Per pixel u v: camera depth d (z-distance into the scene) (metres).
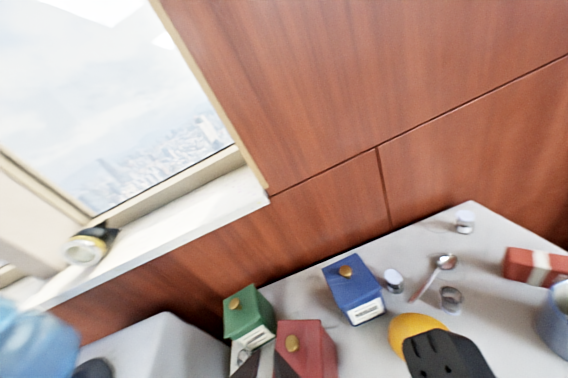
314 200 0.442
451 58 0.326
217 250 0.482
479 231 0.411
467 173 0.462
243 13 0.262
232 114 0.326
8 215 0.513
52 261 0.553
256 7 0.261
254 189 0.427
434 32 0.304
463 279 0.362
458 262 0.386
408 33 0.300
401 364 0.314
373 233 0.527
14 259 0.522
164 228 0.480
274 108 0.330
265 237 0.481
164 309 0.579
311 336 0.310
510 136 0.424
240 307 0.400
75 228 0.641
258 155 0.369
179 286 0.535
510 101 0.381
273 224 0.463
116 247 0.523
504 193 0.516
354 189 0.441
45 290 0.511
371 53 0.307
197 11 0.255
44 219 0.578
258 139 0.353
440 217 0.471
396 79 0.332
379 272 0.436
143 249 0.441
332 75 0.316
